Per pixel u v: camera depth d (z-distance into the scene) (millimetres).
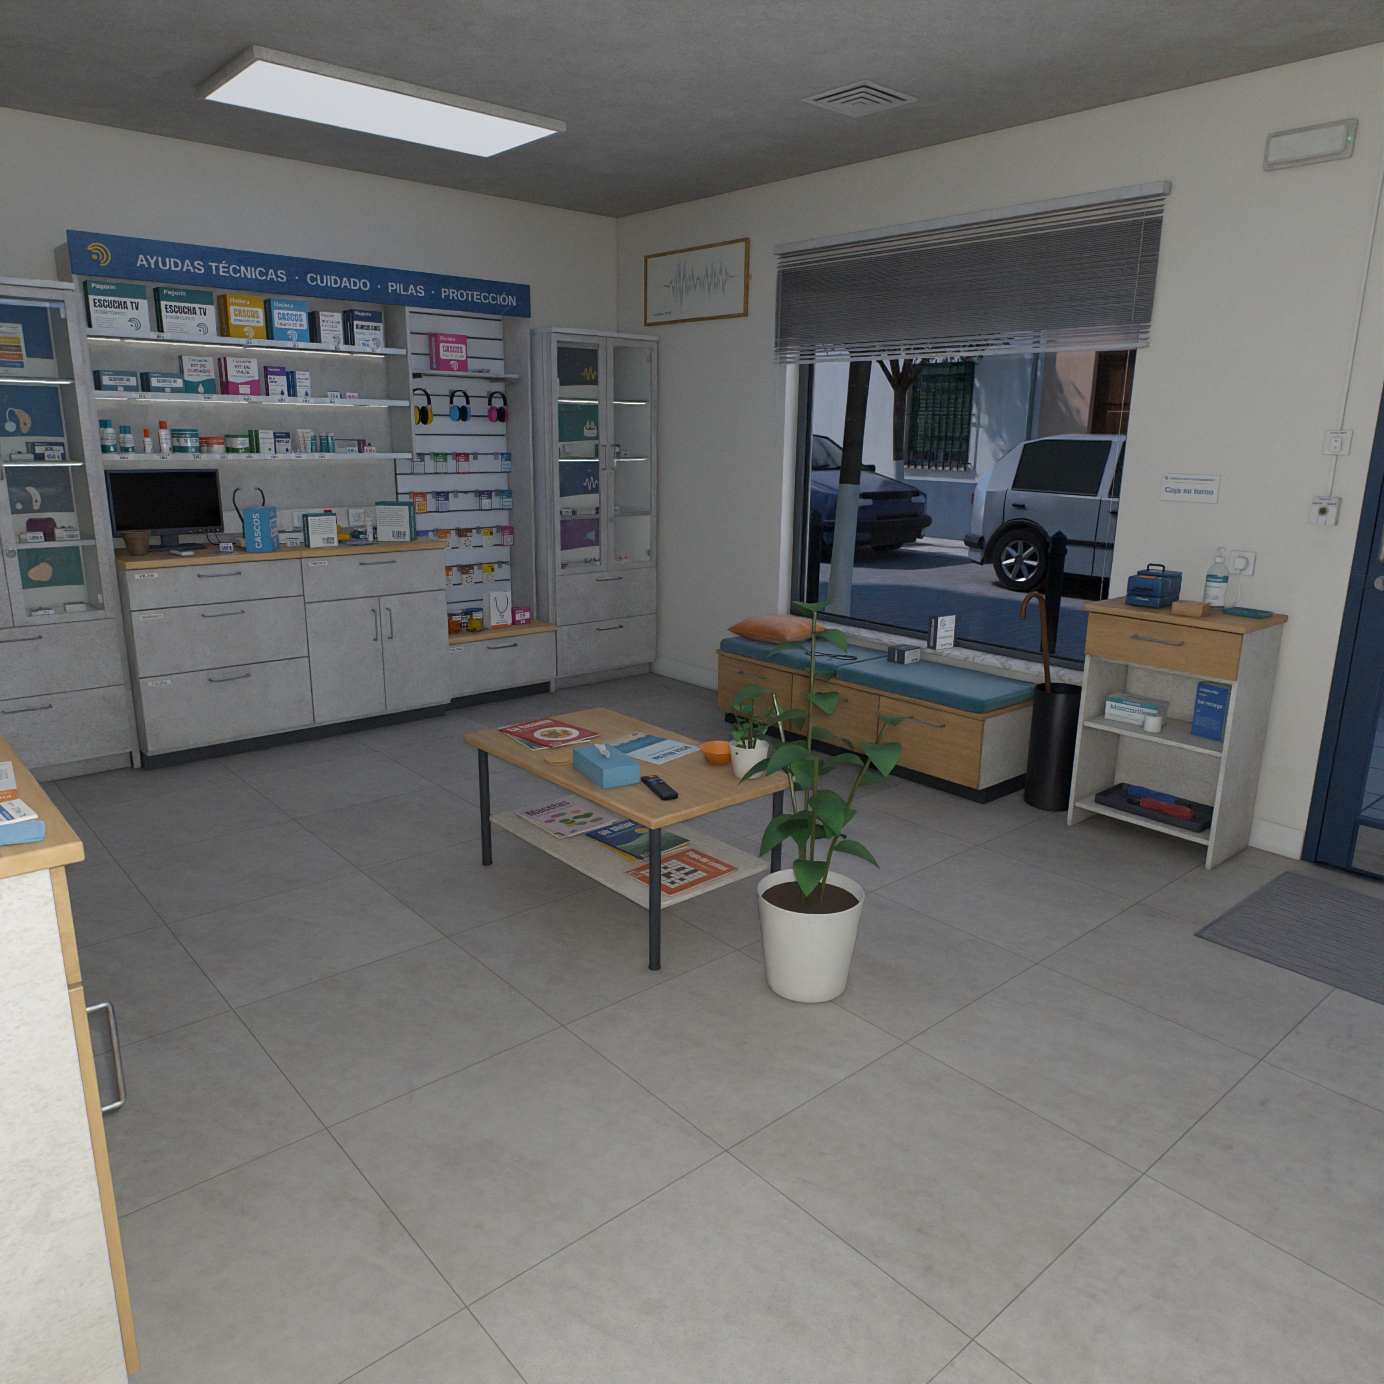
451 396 5313
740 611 5622
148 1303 1733
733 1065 2408
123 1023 2536
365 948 2918
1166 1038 2545
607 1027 2553
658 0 2889
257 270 4433
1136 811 3764
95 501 4081
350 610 4747
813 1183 2035
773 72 3455
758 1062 2421
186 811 3920
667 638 6138
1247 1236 1918
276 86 3568
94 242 4024
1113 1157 2122
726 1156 2106
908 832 3830
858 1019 2605
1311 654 3512
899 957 2917
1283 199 3365
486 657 5369
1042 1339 1692
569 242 5725
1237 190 3463
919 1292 1781
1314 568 3464
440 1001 2656
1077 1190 2027
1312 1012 2671
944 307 4328
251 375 4569
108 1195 1449
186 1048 2439
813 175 4791
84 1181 1419
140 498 4383
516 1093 2294
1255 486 3563
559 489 5506
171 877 3351
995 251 4114
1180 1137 2186
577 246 5763
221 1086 2302
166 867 3426
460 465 5404
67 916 1343
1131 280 3732
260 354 4743
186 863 3459
